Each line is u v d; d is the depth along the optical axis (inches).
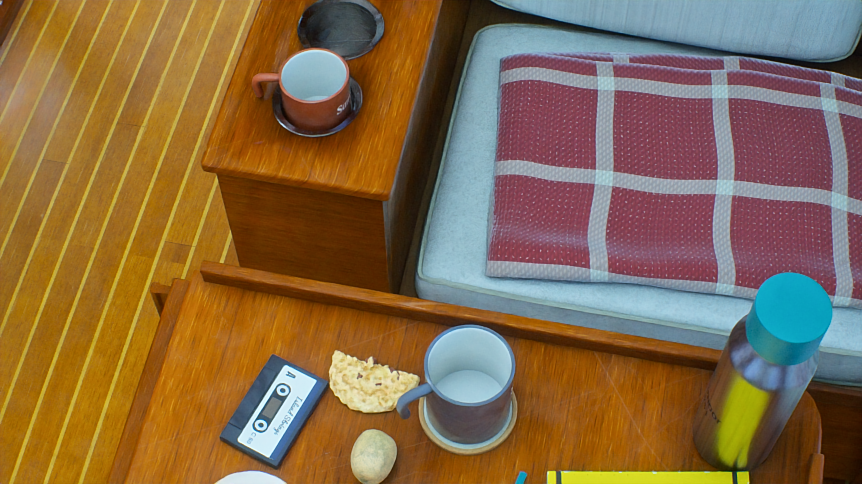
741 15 67.69
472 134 69.48
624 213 64.92
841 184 66.00
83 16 97.41
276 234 63.08
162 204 88.19
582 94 68.98
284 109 59.47
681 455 47.83
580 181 66.01
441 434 47.86
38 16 97.55
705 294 63.56
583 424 48.57
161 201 88.32
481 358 48.25
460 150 69.12
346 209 59.84
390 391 48.83
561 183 66.03
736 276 62.71
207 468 47.77
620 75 69.44
